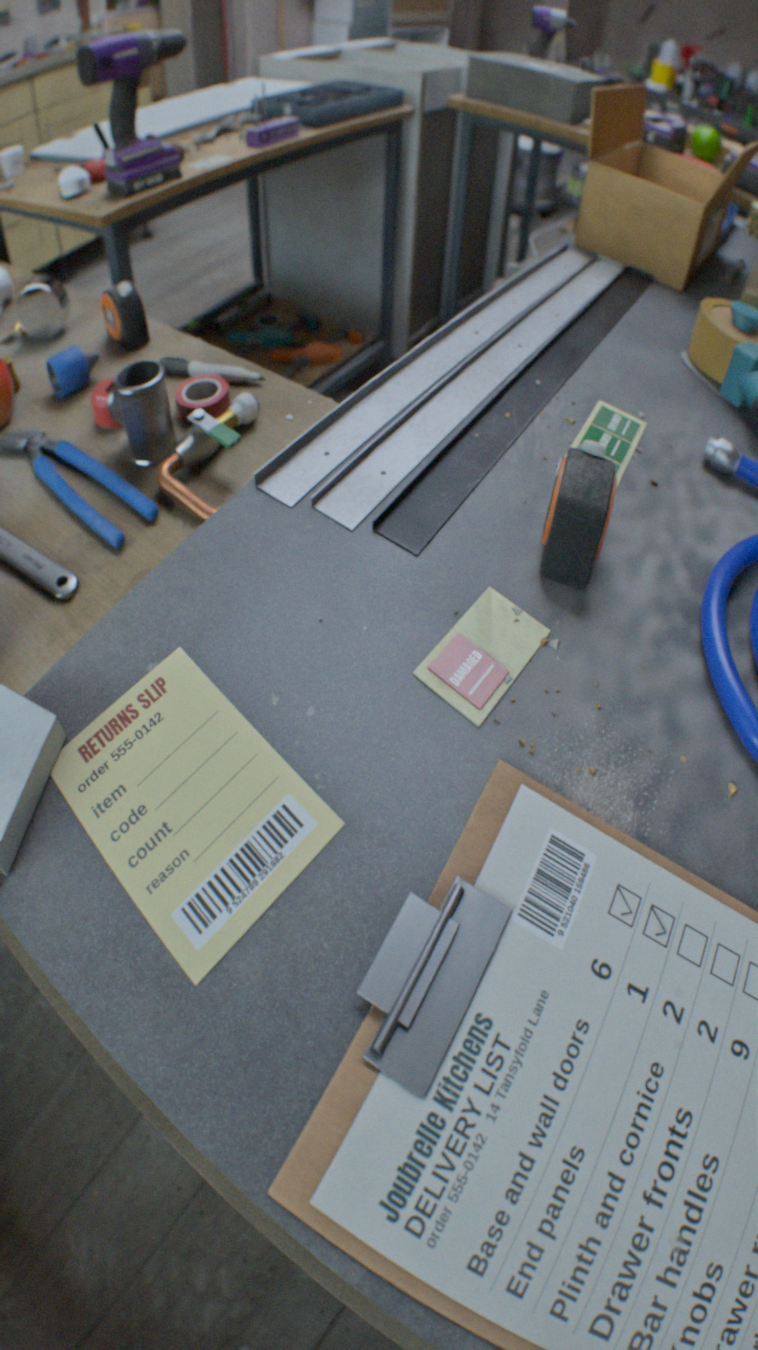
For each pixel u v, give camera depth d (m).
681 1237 0.217
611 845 0.323
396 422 0.513
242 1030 0.269
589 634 0.408
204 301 2.344
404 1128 0.246
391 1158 0.239
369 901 0.307
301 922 0.299
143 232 2.749
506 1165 0.238
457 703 0.372
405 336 1.761
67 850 0.309
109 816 0.321
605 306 0.691
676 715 0.377
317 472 0.481
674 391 0.595
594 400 0.569
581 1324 0.199
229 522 0.449
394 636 0.399
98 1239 0.760
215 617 0.400
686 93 2.253
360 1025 0.274
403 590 0.420
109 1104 0.882
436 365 0.580
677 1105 0.251
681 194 0.868
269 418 0.652
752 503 0.503
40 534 0.545
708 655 0.390
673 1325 0.195
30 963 0.308
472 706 0.371
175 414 0.653
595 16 4.298
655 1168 0.235
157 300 2.356
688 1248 0.214
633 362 0.621
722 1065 0.260
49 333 0.749
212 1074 0.257
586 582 0.421
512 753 0.357
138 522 0.557
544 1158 0.239
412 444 0.506
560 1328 0.198
